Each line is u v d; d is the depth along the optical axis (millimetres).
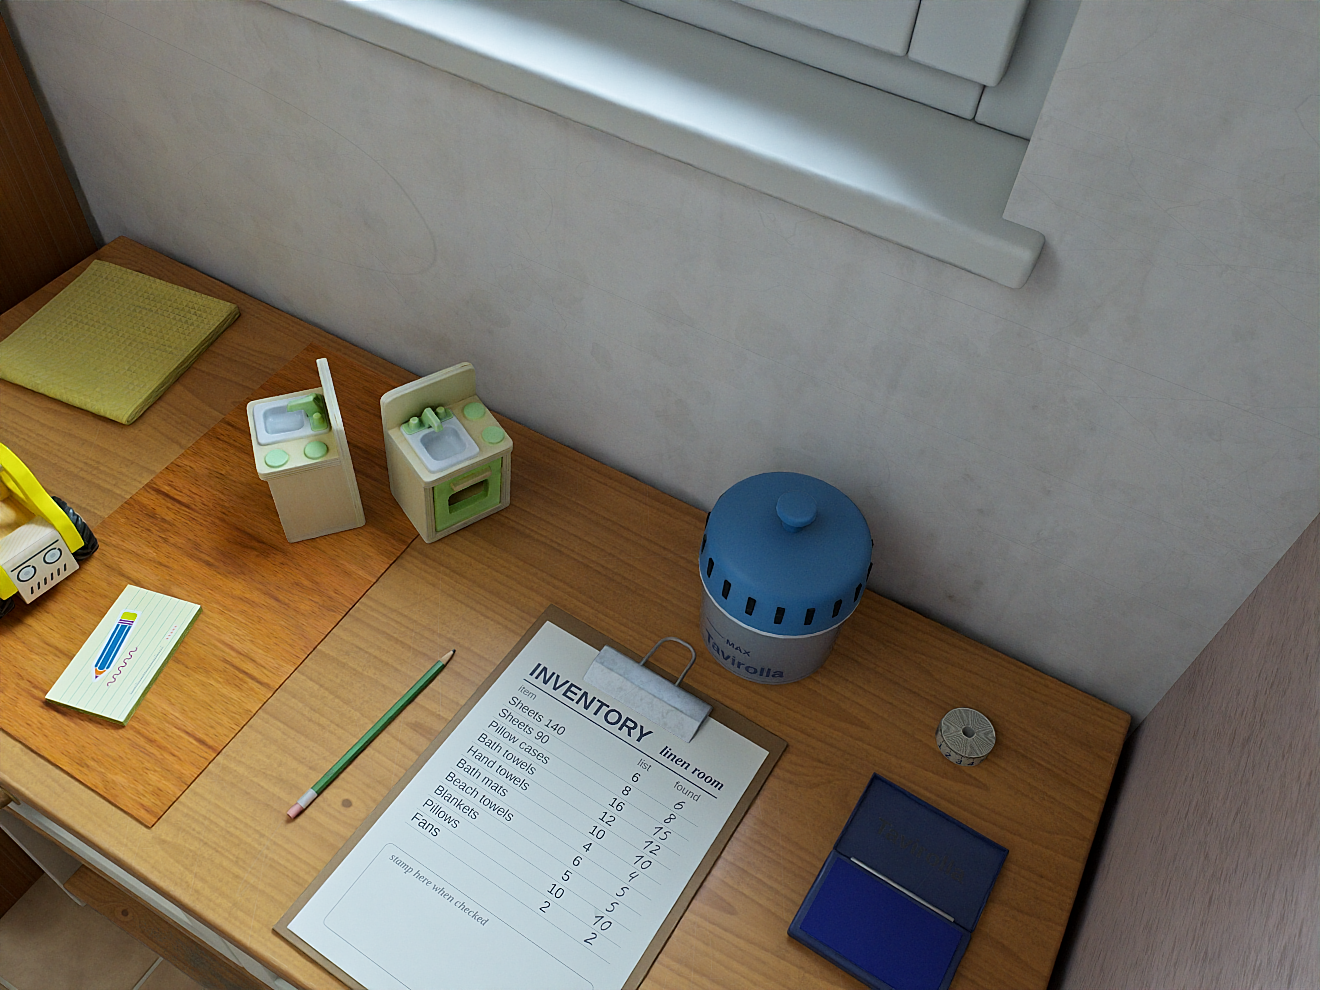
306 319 1146
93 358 1057
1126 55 574
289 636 886
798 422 881
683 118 718
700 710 856
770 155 699
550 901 763
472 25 776
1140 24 561
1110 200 630
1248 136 571
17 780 798
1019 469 798
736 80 752
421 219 946
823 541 809
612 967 738
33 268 1180
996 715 885
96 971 1554
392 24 780
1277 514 715
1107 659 885
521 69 750
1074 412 741
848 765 848
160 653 860
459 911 755
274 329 1112
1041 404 750
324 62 876
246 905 753
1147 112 588
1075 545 821
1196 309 648
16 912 1597
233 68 937
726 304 834
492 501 968
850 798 831
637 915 761
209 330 1087
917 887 787
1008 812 832
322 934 740
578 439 1047
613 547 966
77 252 1221
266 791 805
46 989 1535
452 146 868
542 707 858
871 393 821
